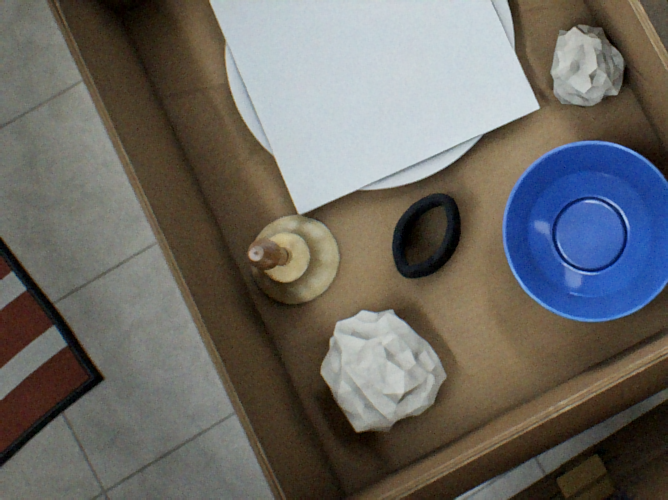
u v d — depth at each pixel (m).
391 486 0.939
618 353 1.101
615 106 1.154
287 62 1.128
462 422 1.101
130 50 1.137
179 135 1.150
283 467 0.931
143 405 1.459
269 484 0.895
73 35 0.961
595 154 1.068
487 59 1.128
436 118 1.118
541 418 0.907
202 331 0.915
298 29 1.134
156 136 1.069
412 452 1.097
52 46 1.540
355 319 1.066
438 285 1.124
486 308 1.120
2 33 1.543
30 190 1.507
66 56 1.538
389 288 1.124
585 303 1.057
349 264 1.128
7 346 1.467
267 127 1.117
